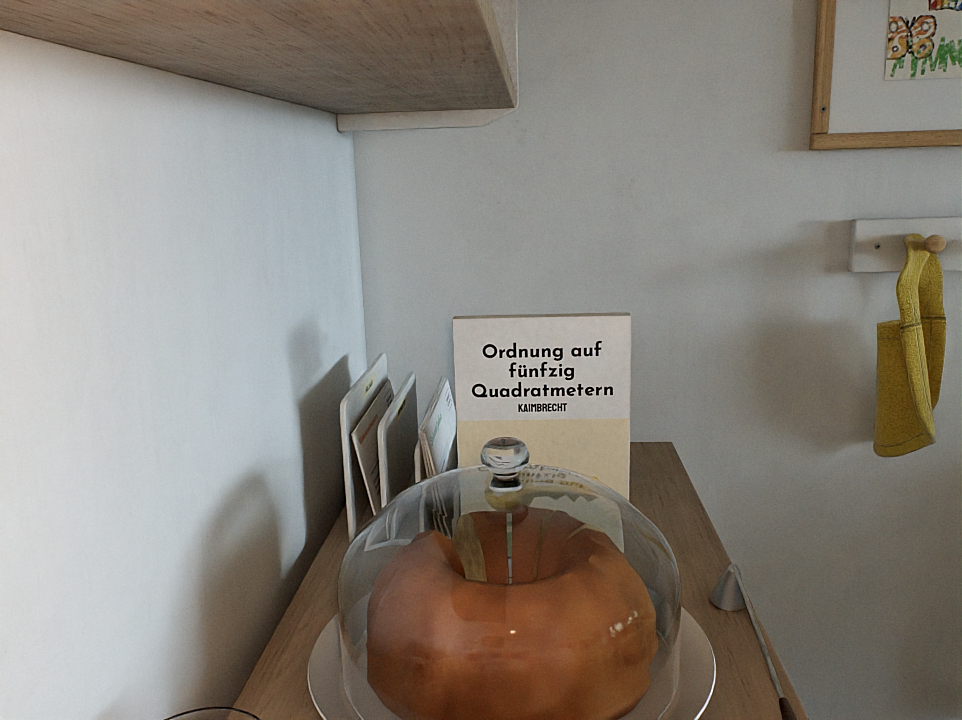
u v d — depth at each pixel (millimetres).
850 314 1148
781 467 1204
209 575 622
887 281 1135
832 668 1271
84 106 459
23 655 397
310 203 917
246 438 705
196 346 604
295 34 423
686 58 1086
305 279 892
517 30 1091
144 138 529
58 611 426
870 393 1172
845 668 1270
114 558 483
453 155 1132
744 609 717
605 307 1167
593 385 794
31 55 411
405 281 1175
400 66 570
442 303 1179
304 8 357
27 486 402
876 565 1229
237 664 676
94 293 466
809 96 1088
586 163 1124
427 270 1170
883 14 1049
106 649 473
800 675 1277
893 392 1113
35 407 410
